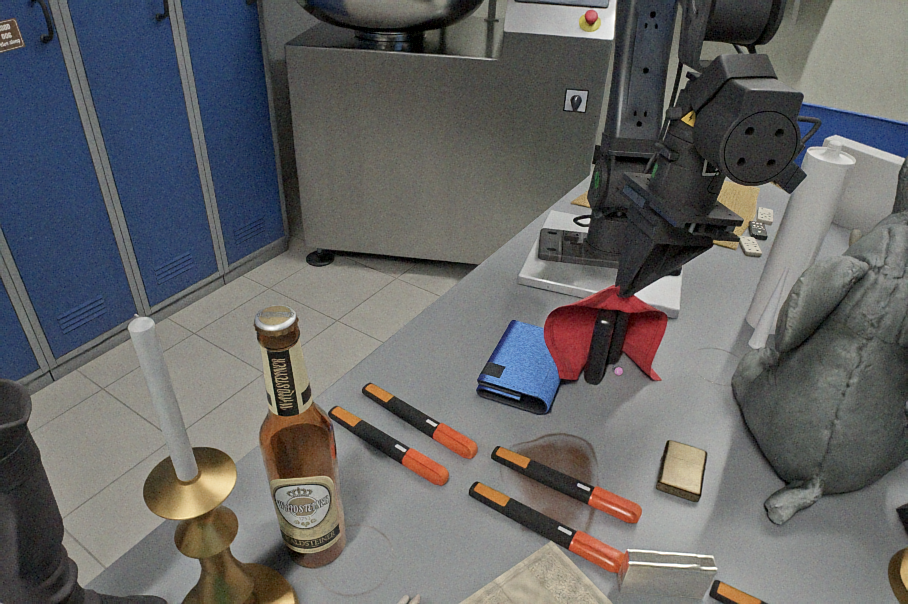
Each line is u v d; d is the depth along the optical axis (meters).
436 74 1.774
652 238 0.557
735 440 0.597
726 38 0.486
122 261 1.717
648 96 0.713
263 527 0.500
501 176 1.925
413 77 1.788
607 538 0.504
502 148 1.873
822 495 0.545
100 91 1.500
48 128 1.426
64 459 1.457
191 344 1.830
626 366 0.683
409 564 0.478
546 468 0.546
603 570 0.480
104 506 1.356
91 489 1.391
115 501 1.369
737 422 0.617
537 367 0.637
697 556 0.448
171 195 1.779
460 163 1.918
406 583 0.465
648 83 0.708
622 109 0.720
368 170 1.973
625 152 0.732
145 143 1.653
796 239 0.672
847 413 0.494
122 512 1.346
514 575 0.469
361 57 1.775
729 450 0.586
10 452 0.295
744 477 0.560
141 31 1.533
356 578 0.467
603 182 0.751
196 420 1.582
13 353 1.536
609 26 1.666
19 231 1.450
